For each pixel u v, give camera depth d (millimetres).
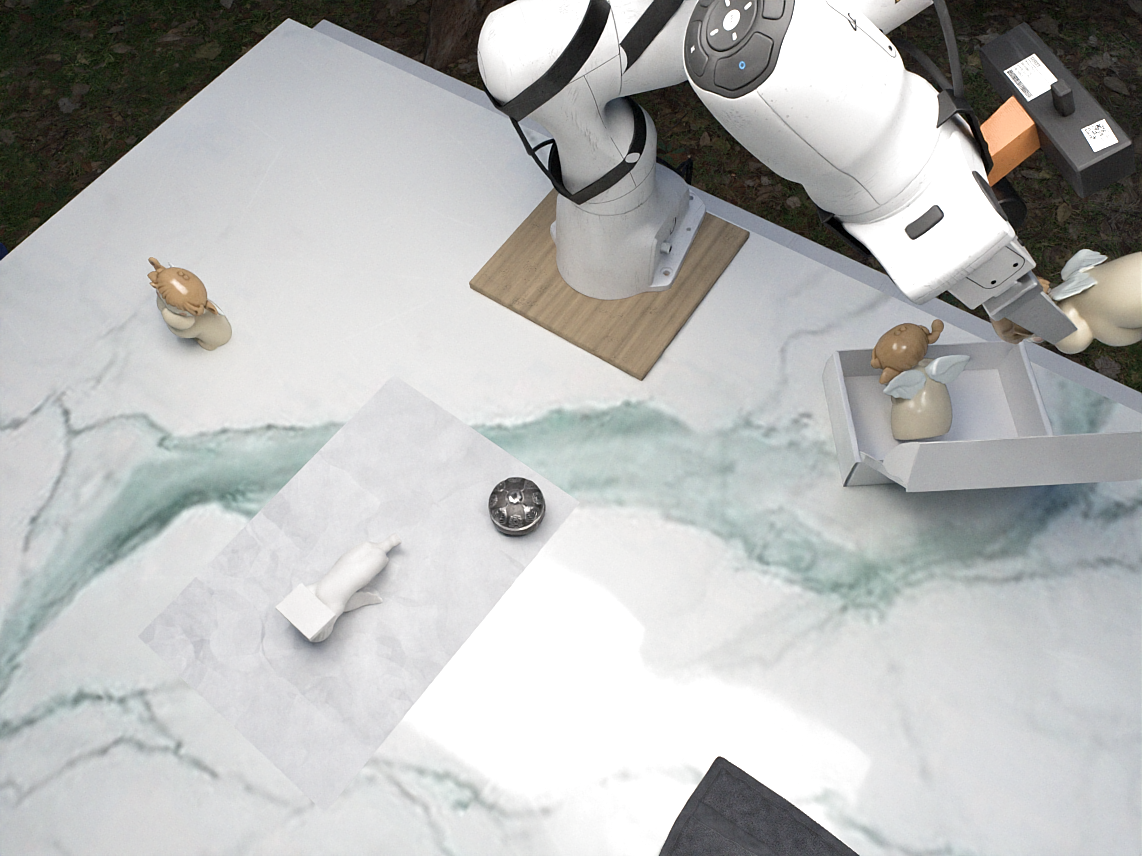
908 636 926
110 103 2577
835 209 510
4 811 890
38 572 1012
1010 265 539
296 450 1069
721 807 853
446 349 1127
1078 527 972
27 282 1217
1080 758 861
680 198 1120
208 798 886
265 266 1207
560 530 1003
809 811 852
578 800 868
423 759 894
